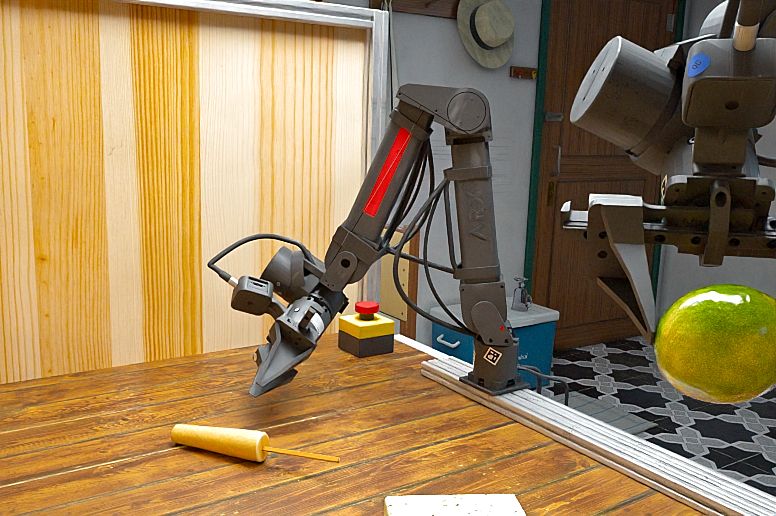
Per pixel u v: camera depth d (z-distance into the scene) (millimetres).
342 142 1281
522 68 3560
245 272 1221
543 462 855
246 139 1183
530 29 3572
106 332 1111
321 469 820
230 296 1213
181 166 1131
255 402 1005
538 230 3824
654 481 800
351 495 766
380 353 1223
